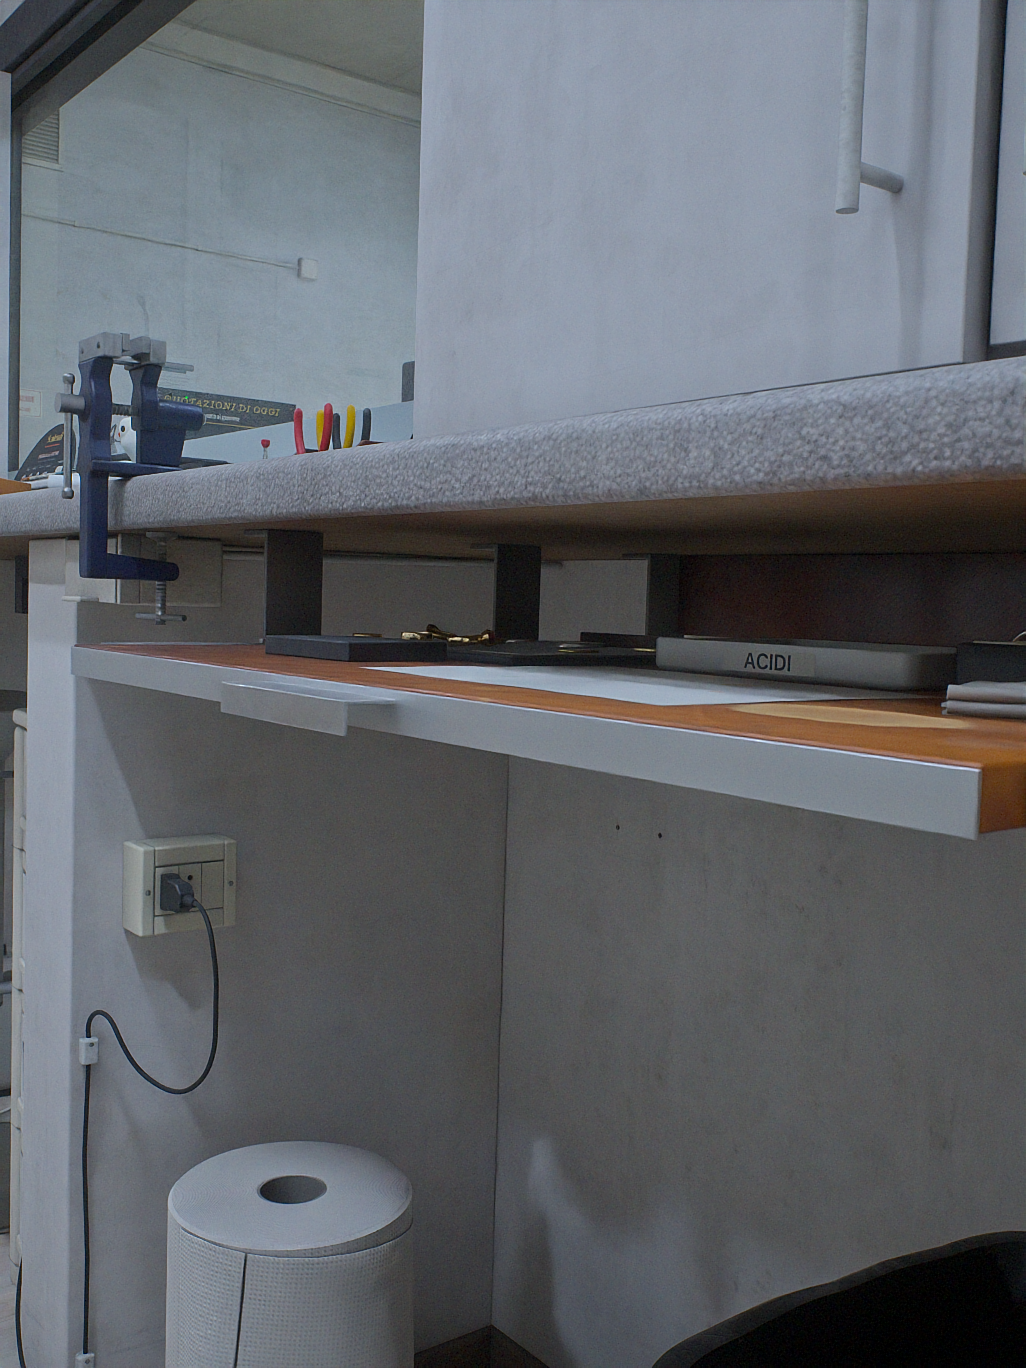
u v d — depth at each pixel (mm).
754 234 659
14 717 1693
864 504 547
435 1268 1501
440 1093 1489
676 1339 1315
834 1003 1156
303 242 5907
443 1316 1513
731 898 1250
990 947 1036
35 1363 1312
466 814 1485
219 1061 1320
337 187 5992
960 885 1056
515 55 817
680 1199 1309
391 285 6197
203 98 5581
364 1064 1424
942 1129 1072
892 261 592
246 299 5760
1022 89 554
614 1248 1386
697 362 692
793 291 639
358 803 1398
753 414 507
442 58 883
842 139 567
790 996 1195
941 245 572
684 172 698
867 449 466
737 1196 1249
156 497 953
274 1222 1095
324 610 1358
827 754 366
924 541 821
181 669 702
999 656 580
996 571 928
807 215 631
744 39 663
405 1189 1163
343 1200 1138
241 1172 1187
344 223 6025
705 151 686
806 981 1181
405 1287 1129
